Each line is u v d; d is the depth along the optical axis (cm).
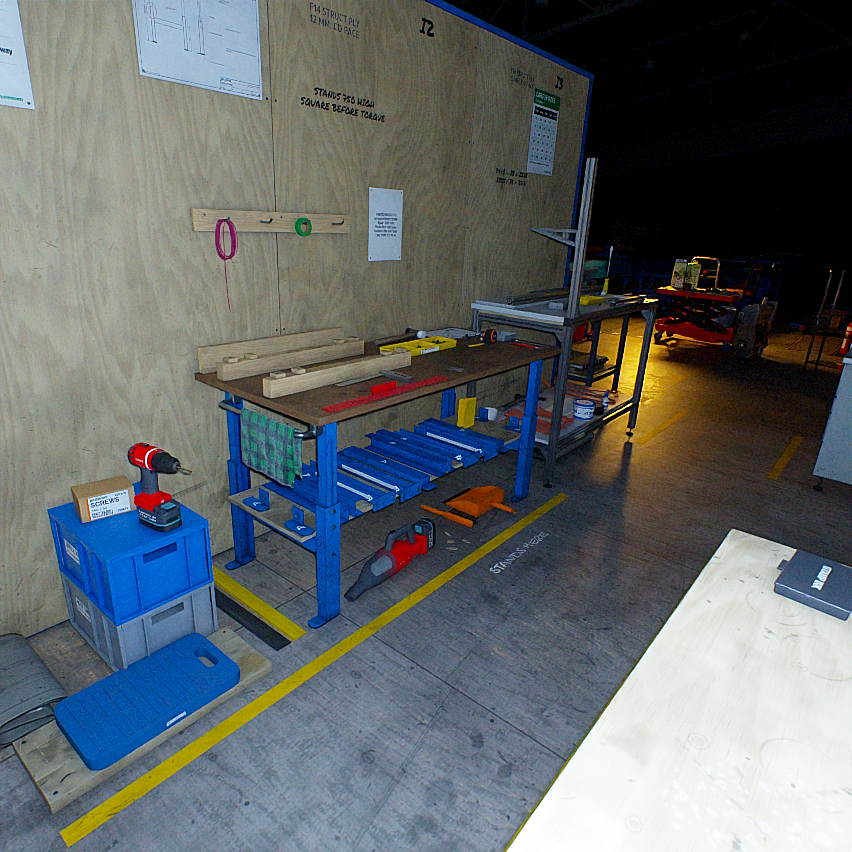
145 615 167.2
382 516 272.0
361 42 223.8
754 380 555.2
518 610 211.2
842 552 260.7
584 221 264.2
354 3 216.9
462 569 234.0
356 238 247.4
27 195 155.1
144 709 153.8
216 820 133.9
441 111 267.0
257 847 128.7
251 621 197.6
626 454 360.1
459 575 230.1
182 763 147.1
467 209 300.1
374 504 207.7
